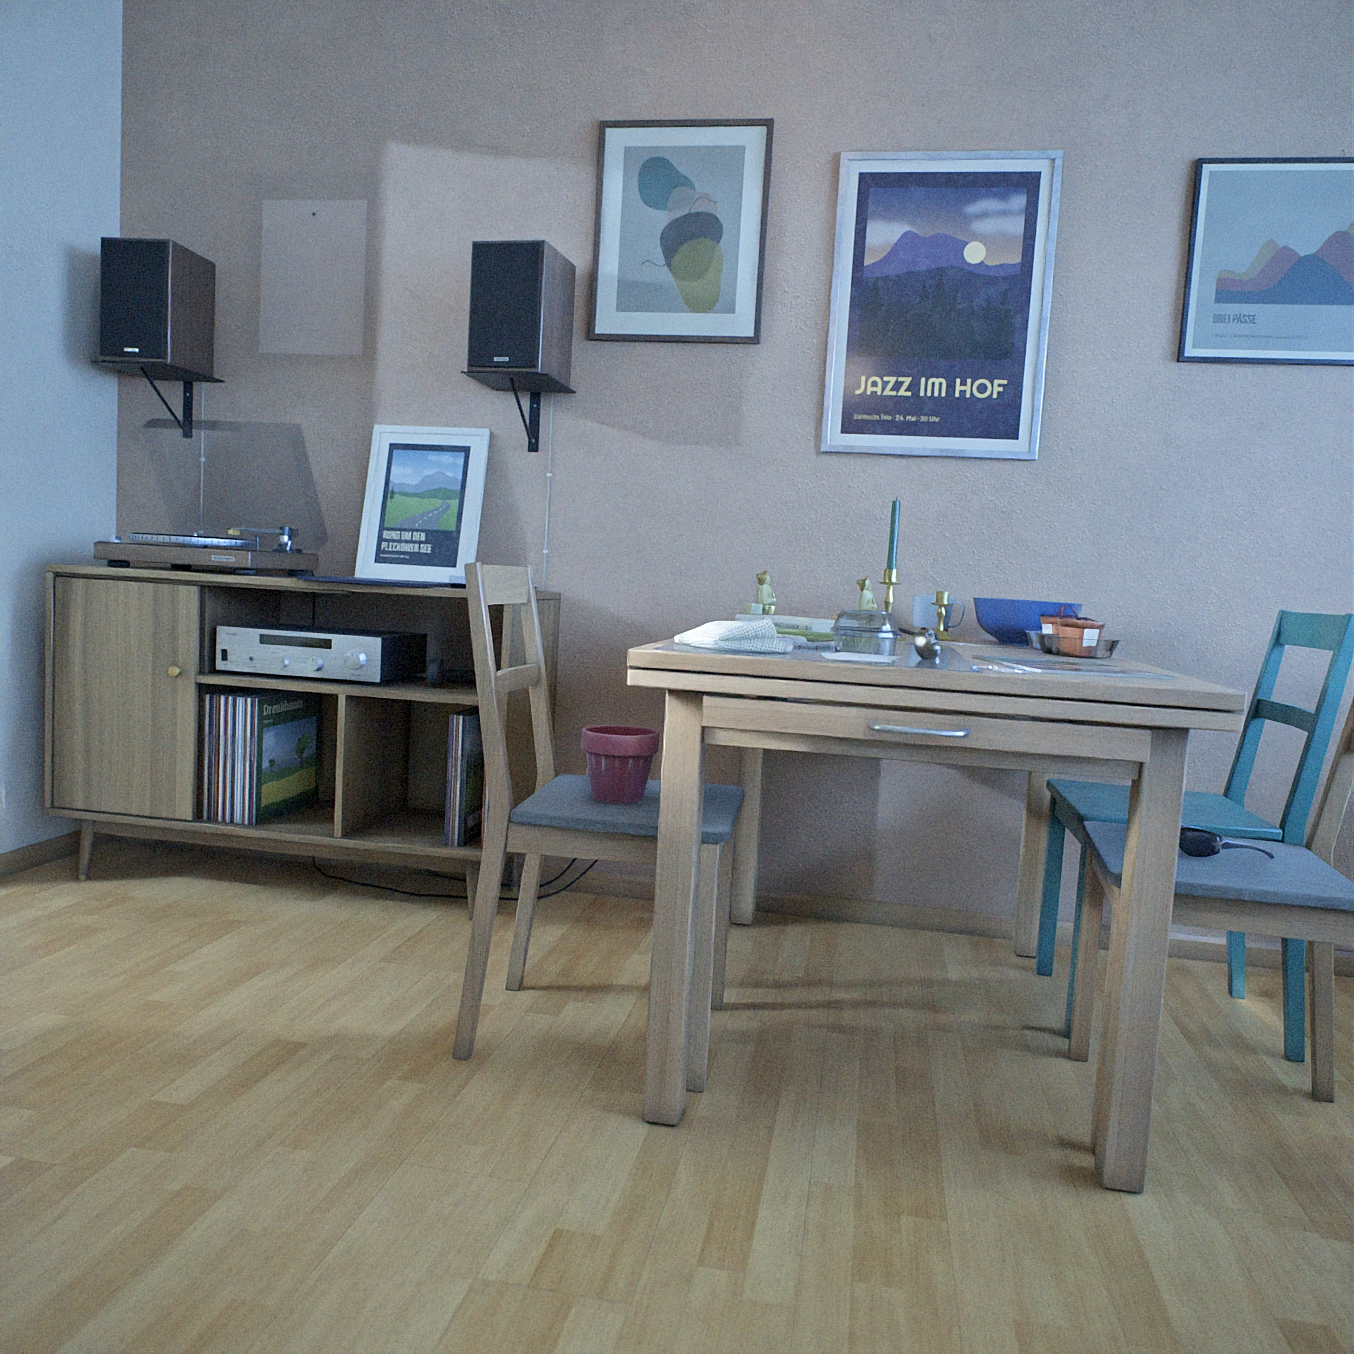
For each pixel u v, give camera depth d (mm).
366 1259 1364
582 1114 1758
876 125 2690
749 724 1601
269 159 2969
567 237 2844
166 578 2663
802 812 2854
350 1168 1564
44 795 2770
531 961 2426
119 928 2482
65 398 2907
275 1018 2052
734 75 2739
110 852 3085
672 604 2871
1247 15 2529
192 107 2996
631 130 2782
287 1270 1334
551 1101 1795
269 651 2690
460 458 2914
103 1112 1678
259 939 2464
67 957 2291
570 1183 1559
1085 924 2048
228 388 3042
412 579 2883
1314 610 2603
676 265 2789
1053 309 2652
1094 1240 1495
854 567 2782
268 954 2375
